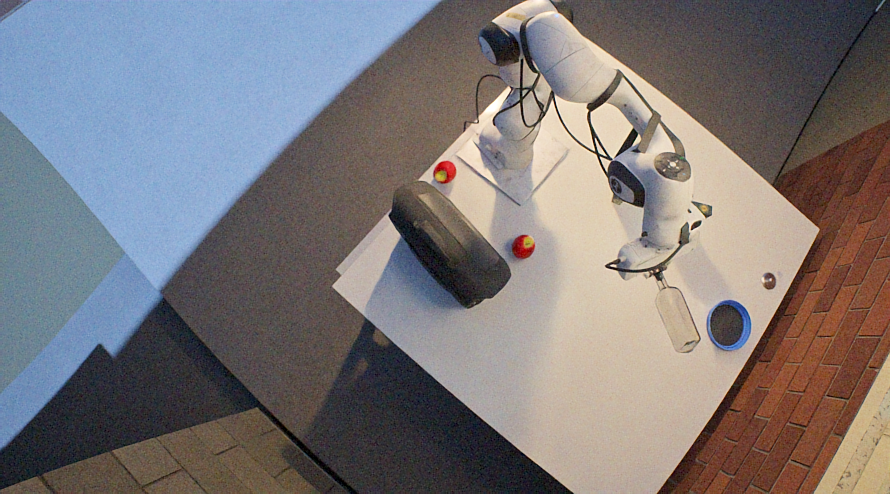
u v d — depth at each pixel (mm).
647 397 1355
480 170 1511
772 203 1500
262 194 2270
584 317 1415
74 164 2330
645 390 1360
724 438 1283
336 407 2035
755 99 2402
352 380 2063
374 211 2244
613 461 1311
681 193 711
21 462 2083
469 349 1395
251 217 2242
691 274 1443
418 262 1457
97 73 2474
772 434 1095
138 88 2440
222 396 2174
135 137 2362
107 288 2301
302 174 2292
